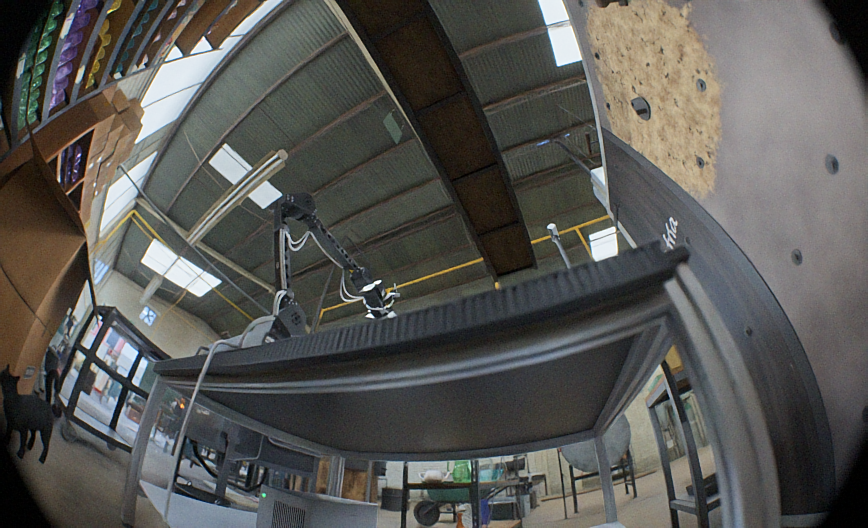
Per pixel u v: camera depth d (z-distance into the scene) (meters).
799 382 0.171
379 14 1.018
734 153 0.313
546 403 0.627
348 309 8.670
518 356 0.310
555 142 4.688
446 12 2.954
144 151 3.610
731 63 0.205
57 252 0.437
